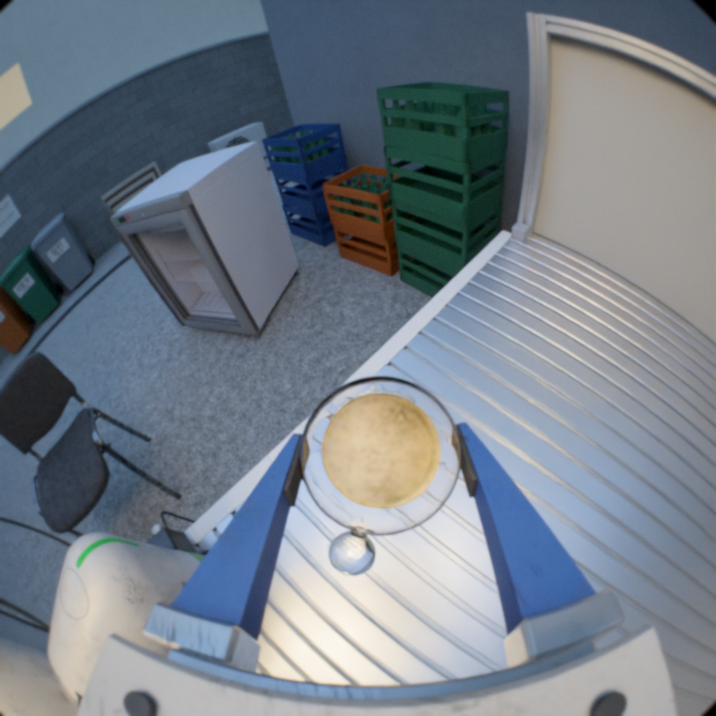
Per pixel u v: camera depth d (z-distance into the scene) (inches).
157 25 103.00
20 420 31.93
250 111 144.25
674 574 8.14
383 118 40.96
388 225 61.68
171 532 13.77
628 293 20.68
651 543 10.09
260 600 2.64
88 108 77.97
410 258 74.61
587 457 14.44
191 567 10.21
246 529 3.26
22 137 86.82
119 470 53.03
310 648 11.27
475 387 18.60
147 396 63.71
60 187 92.50
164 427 57.84
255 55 118.81
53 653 3.48
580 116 15.01
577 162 18.39
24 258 81.78
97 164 101.90
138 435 52.71
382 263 70.81
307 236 86.71
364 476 5.30
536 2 17.45
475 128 34.81
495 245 26.66
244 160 49.33
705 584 6.27
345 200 64.11
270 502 3.68
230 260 53.35
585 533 12.27
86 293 107.78
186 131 127.03
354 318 66.23
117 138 101.43
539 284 22.78
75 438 36.40
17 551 39.78
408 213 58.91
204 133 135.16
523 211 25.05
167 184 46.39
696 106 5.74
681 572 8.16
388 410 5.48
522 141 41.95
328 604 12.71
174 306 65.71
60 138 76.52
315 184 87.38
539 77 14.21
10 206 73.20
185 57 94.69
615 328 18.96
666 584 8.05
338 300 70.33
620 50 7.23
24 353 96.48
